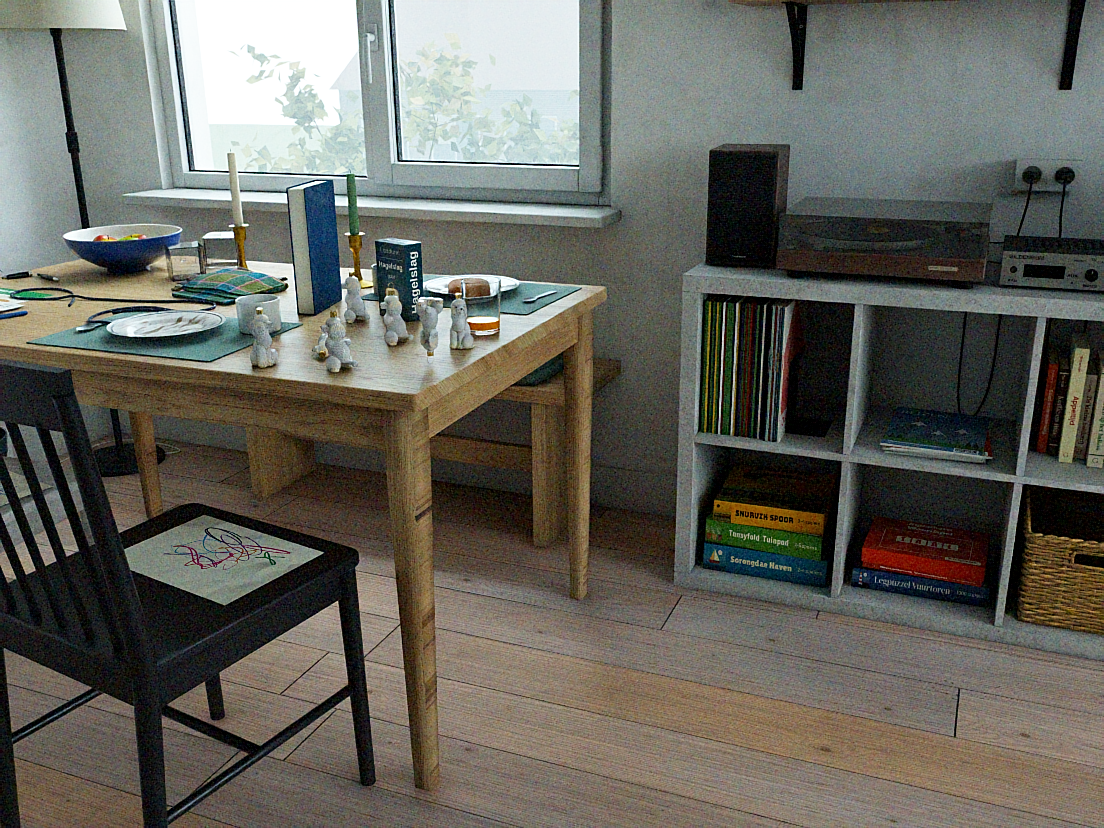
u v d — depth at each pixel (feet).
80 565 5.633
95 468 4.285
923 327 8.449
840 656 7.479
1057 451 7.644
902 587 8.054
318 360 5.828
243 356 5.925
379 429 5.519
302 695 7.091
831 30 8.045
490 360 5.956
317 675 7.320
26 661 7.533
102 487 4.329
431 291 7.497
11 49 10.425
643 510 9.878
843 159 8.295
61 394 4.146
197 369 5.703
